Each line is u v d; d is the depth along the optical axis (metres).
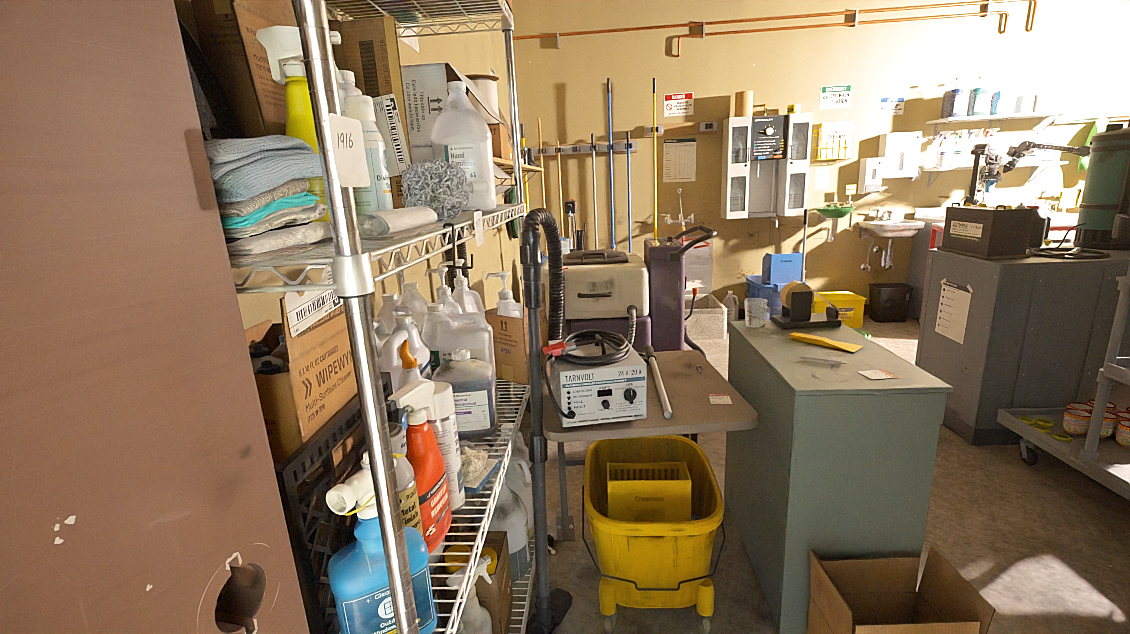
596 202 4.696
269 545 0.483
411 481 0.762
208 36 0.884
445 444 0.944
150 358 0.374
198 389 0.411
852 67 4.282
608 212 4.711
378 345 1.320
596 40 4.356
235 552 0.446
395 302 1.513
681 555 1.437
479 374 1.222
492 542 1.348
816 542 1.387
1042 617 1.546
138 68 0.364
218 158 0.460
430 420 0.929
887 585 1.356
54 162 0.316
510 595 1.357
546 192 4.702
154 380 0.377
